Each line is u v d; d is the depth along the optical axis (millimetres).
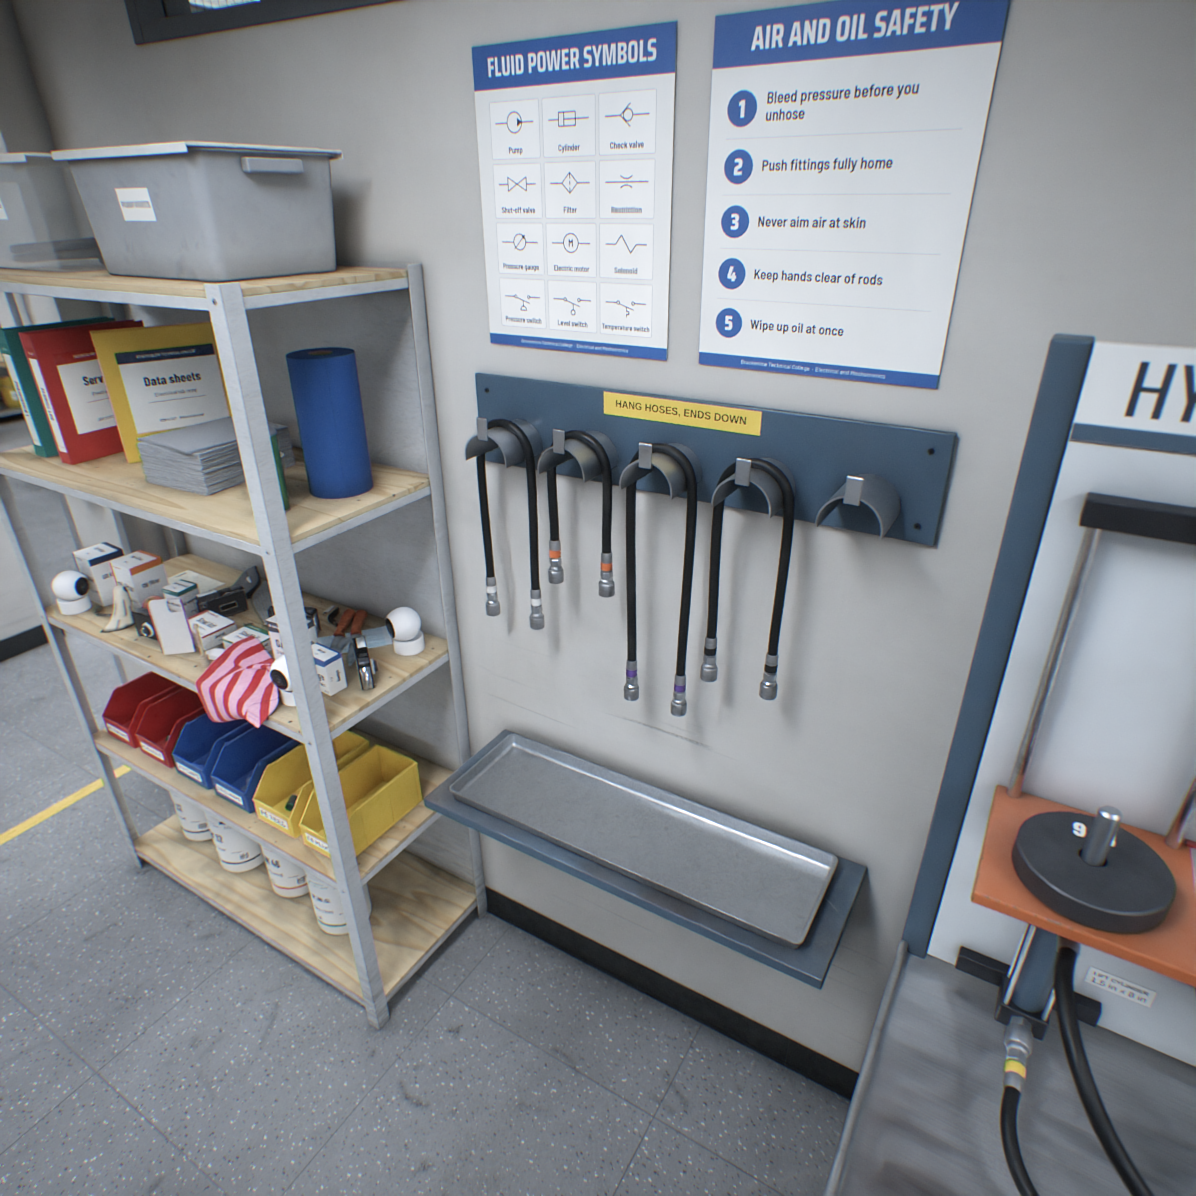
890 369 1151
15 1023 2022
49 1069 1913
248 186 1290
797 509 1308
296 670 1499
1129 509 781
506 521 1676
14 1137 1777
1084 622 873
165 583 2071
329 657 1679
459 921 2221
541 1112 1814
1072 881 818
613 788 1751
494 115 1316
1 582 3554
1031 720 926
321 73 1467
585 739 1819
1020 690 942
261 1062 1923
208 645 1883
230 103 1614
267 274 1366
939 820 1083
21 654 3689
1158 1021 1020
